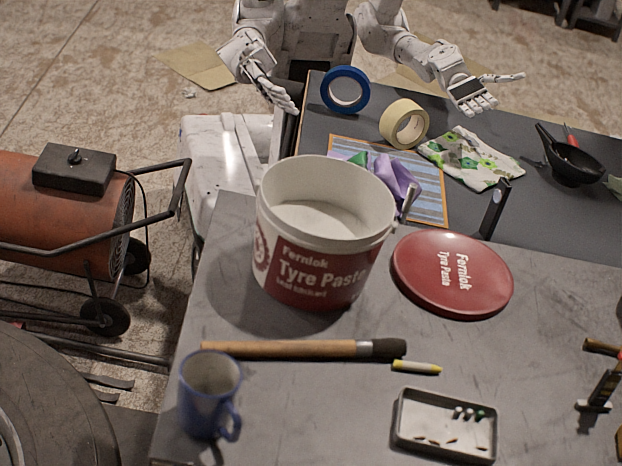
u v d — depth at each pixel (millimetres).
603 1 4883
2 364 1804
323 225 1361
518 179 1875
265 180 1299
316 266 1229
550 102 4105
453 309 1344
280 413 1132
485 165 1878
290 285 1269
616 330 1408
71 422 1723
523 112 3948
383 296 1360
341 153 1804
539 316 1397
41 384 1781
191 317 1239
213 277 1316
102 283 2512
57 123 3123
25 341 1873
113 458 1693
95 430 1727
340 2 2062
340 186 1380
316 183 1382
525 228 1728
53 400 1755
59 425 1710
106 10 3949
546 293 1450
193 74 3602
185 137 2583
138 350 2336
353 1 4599
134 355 2265
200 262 1337
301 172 1361
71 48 3595
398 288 1383
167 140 3173
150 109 3321
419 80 3939
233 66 1767
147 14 3991
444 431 1158
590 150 2059
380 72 3966
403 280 1377
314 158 1350
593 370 1318
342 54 2179
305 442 1101
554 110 4044
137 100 3356
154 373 2283
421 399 1195
